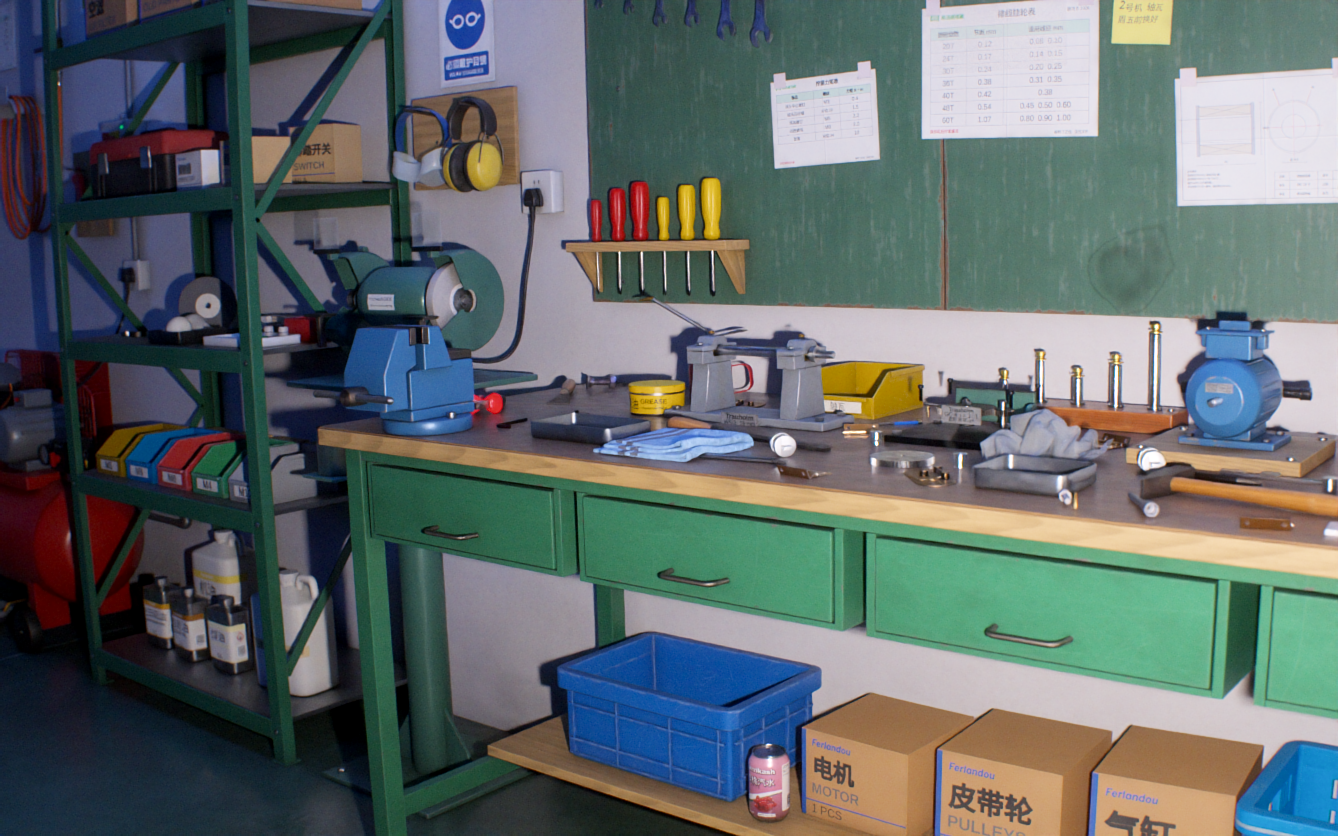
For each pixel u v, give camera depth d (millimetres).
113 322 3936
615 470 1769
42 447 3665
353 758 2877
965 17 2075
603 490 1829
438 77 2895
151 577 3986
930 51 2122
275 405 3438
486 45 2784
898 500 1506
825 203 2287
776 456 1787
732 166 2398
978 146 2095
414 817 2576
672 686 2570
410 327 2038
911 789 2019
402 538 2111
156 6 2959
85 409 3847
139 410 3898
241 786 2722
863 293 2264
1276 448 1610
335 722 3095
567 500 1896
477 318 2562
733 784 2195
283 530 3489
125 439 3349
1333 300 1783
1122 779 1786
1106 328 2035
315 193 3077
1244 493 1395
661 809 2221
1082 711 2139
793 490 1595
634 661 2546
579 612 2833
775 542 1654
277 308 3378
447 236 2939
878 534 1572
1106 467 1642
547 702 2933
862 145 2225
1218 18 1828
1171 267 1925
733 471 1688
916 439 1846
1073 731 2011
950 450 1796
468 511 2002
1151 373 1902
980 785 1934
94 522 3593
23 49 4136
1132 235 1956
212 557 3403
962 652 1512
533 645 2936
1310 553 1223
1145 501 1372
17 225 4171
